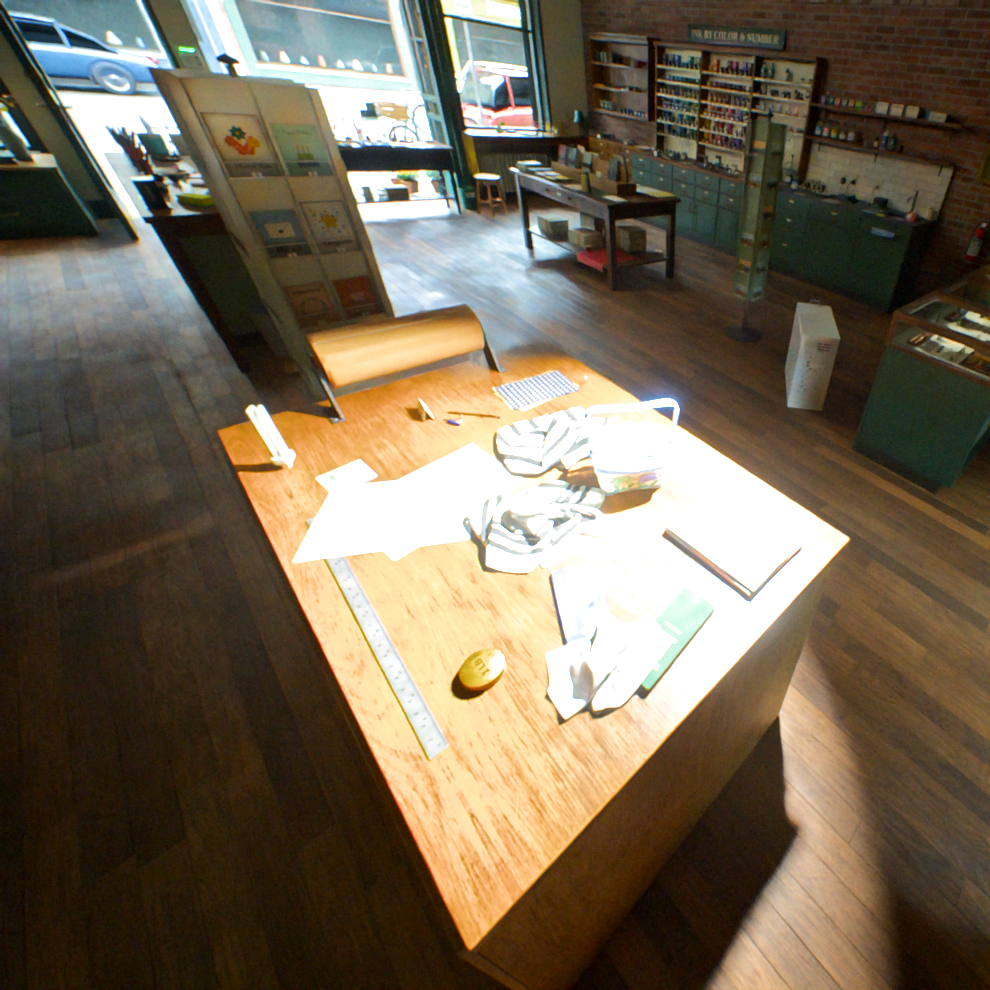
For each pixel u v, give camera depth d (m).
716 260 5.825
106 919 1.094
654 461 1.220
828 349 2.991
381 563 0.906
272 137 1.465
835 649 1.852
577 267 5.025
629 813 0.808
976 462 2.994
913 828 1.417
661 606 0.903
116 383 2.624
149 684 1.482
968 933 1.247
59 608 1.633
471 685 0.734
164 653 1.558
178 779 1.308
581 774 0.673
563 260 5.152
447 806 0.627
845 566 2.192
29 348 2.784
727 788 1.443
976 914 1.279
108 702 1.432
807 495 2.555
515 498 1.026
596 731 0.719
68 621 1.603
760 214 3.475
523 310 4.008
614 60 6.566
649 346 3.748
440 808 0.625
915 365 2.457
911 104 4.594
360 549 0.923
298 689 1.520
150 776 1.306
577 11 6.797
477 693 0.742
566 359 1.617
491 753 0.681
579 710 0.736
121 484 2.081
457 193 5.990
